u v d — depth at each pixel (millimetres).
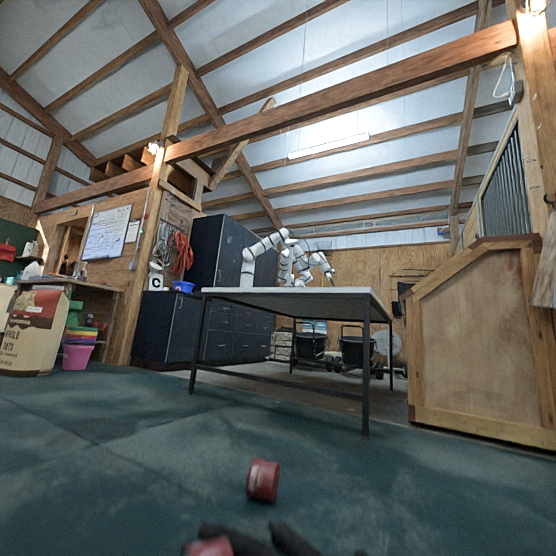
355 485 907
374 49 3332
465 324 1655
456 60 1975
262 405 1815
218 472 909
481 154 4210
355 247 5733
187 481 839
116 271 3336
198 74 4047
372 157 4680
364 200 5365
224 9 3421
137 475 846
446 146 4230
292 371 3746
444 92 3630
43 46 4278
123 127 5376
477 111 3670
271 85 4063
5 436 1025
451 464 1148
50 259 4416
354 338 4148
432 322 1740
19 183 5102
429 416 1598
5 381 1815
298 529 674
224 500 762
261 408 1739
